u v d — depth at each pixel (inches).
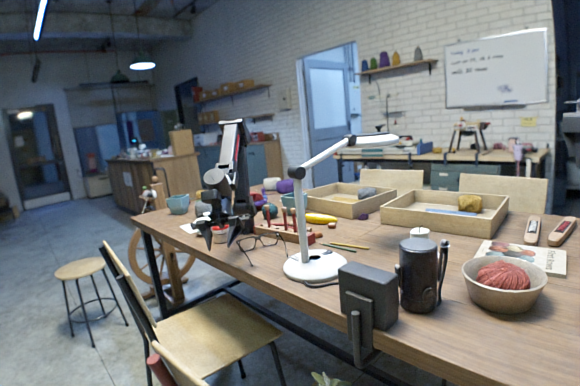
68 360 65.96
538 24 94.93
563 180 130.05
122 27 214.51
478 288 23.55
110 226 178.31
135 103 314.36
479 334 21.37
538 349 18.87
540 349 18.83
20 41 219.75
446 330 22.36
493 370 18.00
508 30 102.13
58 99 268.76
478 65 111.99
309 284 30.65
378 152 124.88
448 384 51.26
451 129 125.56
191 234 51.09
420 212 41.98
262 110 208.38
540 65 97.43
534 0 93.67
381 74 142.21
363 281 23.61
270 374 58.93
